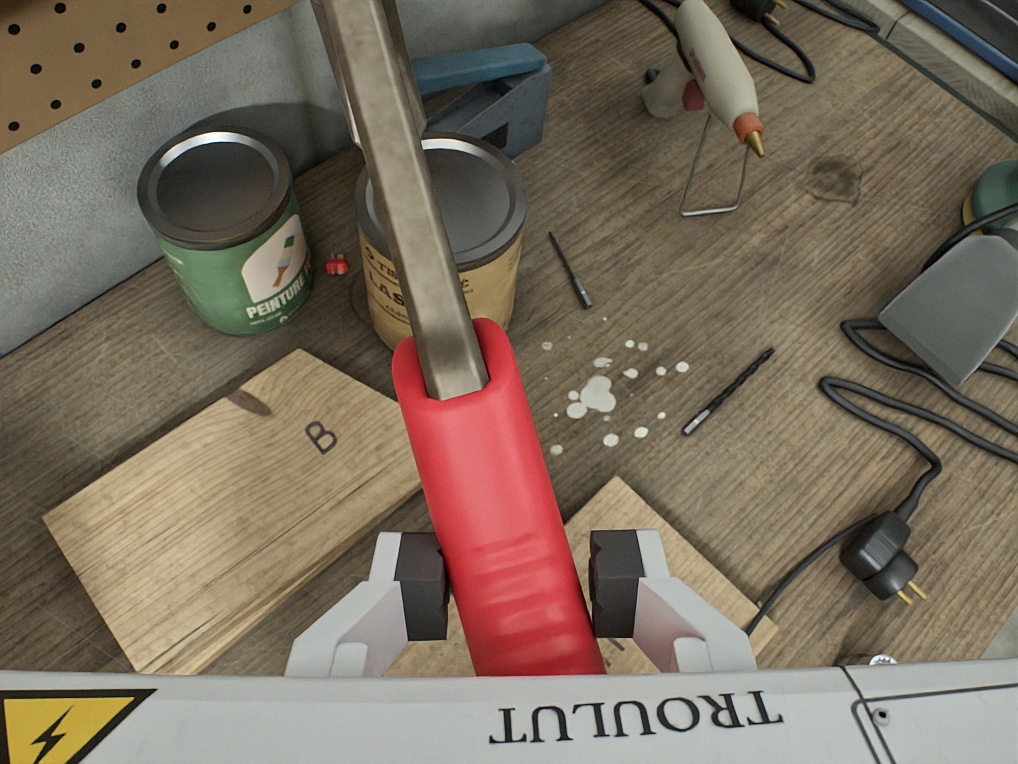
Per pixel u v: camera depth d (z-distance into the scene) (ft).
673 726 0.368
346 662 0.436
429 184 0.547
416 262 0.538
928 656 1.697
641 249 2.123
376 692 0.390
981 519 1.857
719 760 0.352
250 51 1.757
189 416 1.798
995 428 1.975
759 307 2.074
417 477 1.681
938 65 2.784
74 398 1.792
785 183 2.281
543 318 1.999
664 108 2.299
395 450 1.704
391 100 0.544
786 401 1.954
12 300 1.772
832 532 1.810
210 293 1.724
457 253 1.541
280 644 1.596
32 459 1.718
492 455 0.509
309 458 1.678
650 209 2.188
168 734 0.365
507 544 0.507
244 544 1.584
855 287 2.134
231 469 1.652
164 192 1.609
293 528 1.608
